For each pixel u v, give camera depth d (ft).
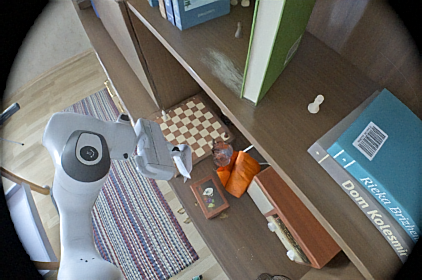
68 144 1.051
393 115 0.786
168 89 2.711
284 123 0.964
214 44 1.240
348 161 0.714
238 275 2.008
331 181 0.828
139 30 1.829
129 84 3.247
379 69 1.063
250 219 2.285
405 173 0.659
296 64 1.167
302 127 0.955
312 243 1.623
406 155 0.695
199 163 2.603
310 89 1.073
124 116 1.591
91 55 7.318
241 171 2.370
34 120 5.857
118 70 3.410
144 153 1.484
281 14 0.579
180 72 2.605
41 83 6.657
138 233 4.404
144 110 2.996
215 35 1.287
